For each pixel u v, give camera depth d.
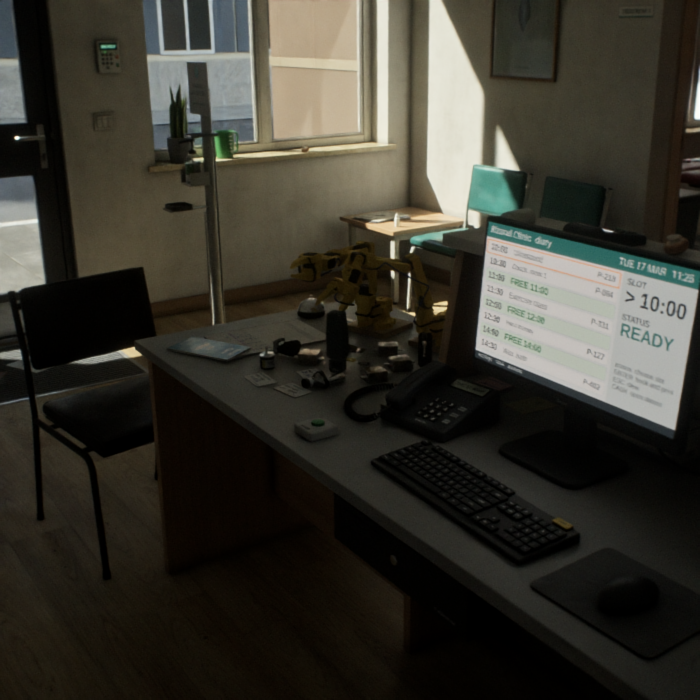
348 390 2.268
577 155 4.897
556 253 1.818
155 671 2.443
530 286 1.885
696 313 1.571
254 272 5.672
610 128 4.685
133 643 2.554
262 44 5.490
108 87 4.903
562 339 1.828
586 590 1.456
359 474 1.845
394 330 2.663
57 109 4.840
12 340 5.020
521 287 1.907
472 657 2.481
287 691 2.363
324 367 2.422
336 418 2.108
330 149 5.745
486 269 1.988
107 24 4.816
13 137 4.763
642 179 4.580
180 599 2.746
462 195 5.722
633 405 1.701
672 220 4.731
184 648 2.531
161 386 2.691
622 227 4.739
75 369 4.585
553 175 5.065
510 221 1.918
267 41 5.517
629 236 2.063
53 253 5.029
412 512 1.700
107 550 3.007
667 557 1.550
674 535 1.616
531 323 1.894
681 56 4.447
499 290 1.962
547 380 1.874
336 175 5.809
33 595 2.775
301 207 5.732
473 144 5.552
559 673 2.405
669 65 4.429
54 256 5.037
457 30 5.483
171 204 4.227
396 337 2.647
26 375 2.982
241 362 2.465
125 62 4.917
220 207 5.434
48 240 4.997
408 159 6.078
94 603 2.733
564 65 4.857
